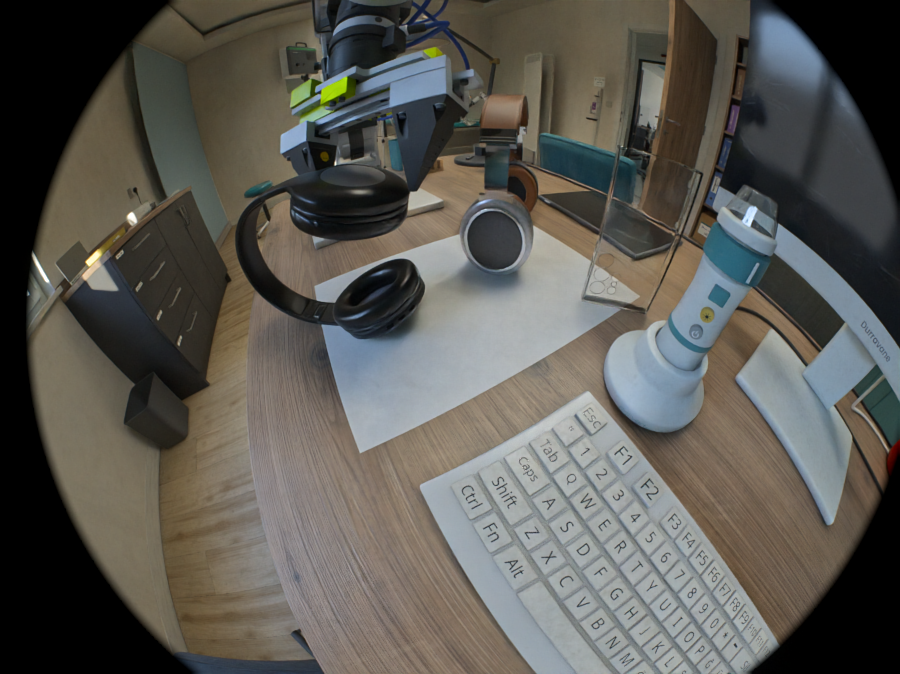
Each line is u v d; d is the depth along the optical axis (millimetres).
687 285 312
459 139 3887
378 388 215
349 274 331
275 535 123
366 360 235
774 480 118
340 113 159
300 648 320
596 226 401
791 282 290
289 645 316
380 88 136
